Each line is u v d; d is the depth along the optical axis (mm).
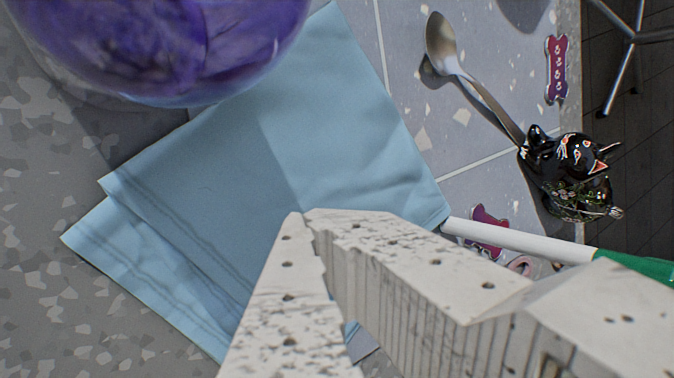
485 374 58
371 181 237
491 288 68
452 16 262
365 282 83
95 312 173
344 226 90
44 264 161
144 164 164
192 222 185
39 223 158
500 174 312
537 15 312
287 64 196
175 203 179
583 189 314
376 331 85
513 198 325
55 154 158
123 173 162
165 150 167
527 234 233
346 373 54
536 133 320
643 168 2248
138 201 169
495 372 56
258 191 199
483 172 300
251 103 187
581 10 1700
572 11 342
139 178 165
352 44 211
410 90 251
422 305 67
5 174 150
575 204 323
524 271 348
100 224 165
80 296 169
